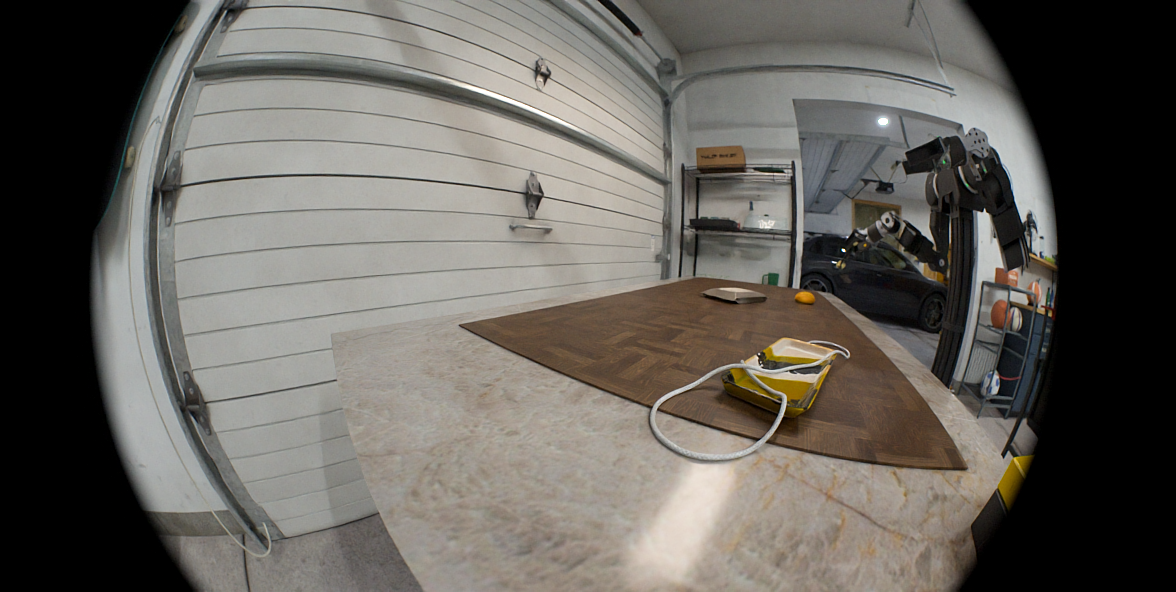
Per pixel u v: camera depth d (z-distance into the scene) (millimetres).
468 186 794
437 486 125
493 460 156
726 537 91
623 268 1523
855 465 106
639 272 1669
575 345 377
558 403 235
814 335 404
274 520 291
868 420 144
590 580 77
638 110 1474
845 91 1199
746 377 257
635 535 102
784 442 153
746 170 1928
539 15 821
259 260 366
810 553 62
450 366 292
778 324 489
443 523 100
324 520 438
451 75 653
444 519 103
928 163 190
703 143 2208
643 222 1638
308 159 421
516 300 1000
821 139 1919
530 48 839
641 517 114
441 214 741
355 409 179
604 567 84
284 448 395
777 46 1476
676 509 117
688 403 227
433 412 200
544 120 935
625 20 1198
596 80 1155
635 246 1595
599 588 73
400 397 213
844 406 177
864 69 731
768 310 627
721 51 1853
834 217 5200
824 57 1210
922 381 165
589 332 438
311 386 487
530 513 117
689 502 121
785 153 1738
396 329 400
